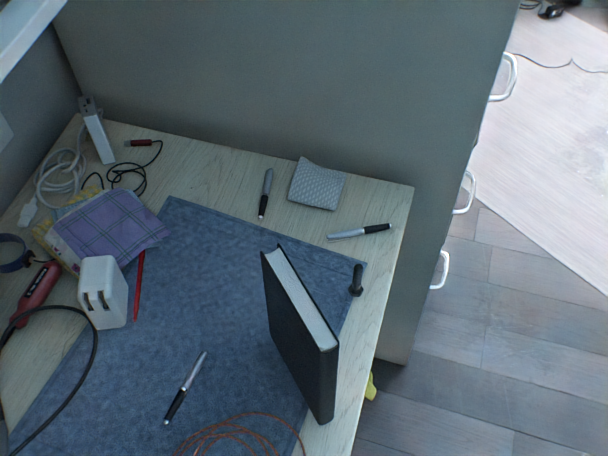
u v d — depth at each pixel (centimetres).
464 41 80.8
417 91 89.2
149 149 106.3
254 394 81.2
